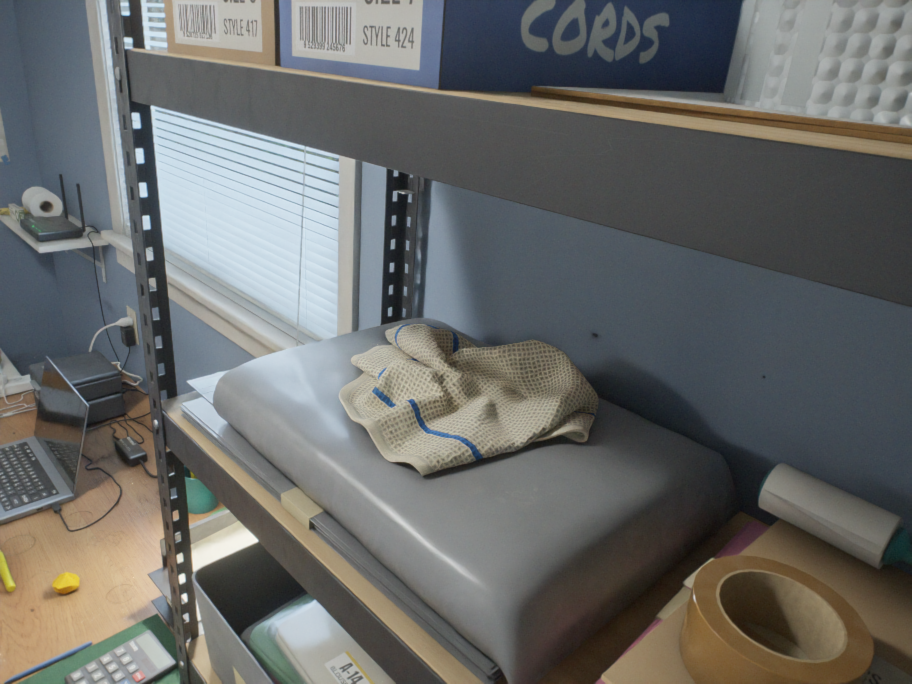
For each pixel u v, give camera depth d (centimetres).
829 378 67.1
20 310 268.1
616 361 85.0
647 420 75.9
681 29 53.1
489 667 51.1
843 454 67.7
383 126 42.3
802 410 69.7
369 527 58.6
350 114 44.4
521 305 94.5
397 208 104.5
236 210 154.3
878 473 65.7
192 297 171.6
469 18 39.5
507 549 53.1
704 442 78.6
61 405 167.3
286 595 107.7
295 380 76.5
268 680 79.5
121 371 217.8
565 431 67.2
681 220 29.4
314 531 65.7
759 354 71.6
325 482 63.6
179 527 95.8
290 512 68.0
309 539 64.9
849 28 30.9
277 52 54.7
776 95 34.7
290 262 142.3
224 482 74.7
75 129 216.3
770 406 72.0
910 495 64.1
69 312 270.5
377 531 57.9
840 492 58.2
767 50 35.2
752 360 72.3
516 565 51.7
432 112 38.9
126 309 218.6
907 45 29.3
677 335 78.1
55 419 170.0
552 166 33.7
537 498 59.0
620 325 83.4
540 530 55.2
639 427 72.8
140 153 194.9
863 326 63.8
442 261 104.4
